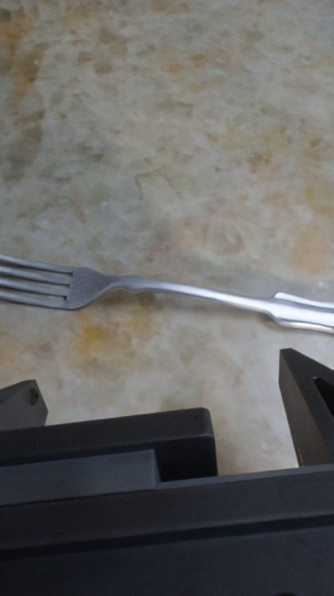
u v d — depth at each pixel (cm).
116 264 20.6
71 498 7.1
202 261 20.8
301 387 11.6
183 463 7.9
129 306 19.6
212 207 22.4
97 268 20.5
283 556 5.9
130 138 24.6
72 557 6.3
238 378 18.1
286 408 13.4
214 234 21.6
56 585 6.0
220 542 6.2
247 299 18.8
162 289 18.3
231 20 30.4
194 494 6.5
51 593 5.9
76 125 25.0
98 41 28.9
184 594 5.7
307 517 6.0
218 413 17.4
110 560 6.2
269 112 26.0
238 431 17.1
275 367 18.4
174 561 6.1
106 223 21.8
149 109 25.8
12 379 17.8
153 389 17.8
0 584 6.1
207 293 18.5
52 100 26.0
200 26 30.0
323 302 19.4
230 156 24.2
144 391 17.7
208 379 18.0
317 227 22.0
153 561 6.1
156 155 24.1
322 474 6.5
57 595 5.9
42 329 18.9
